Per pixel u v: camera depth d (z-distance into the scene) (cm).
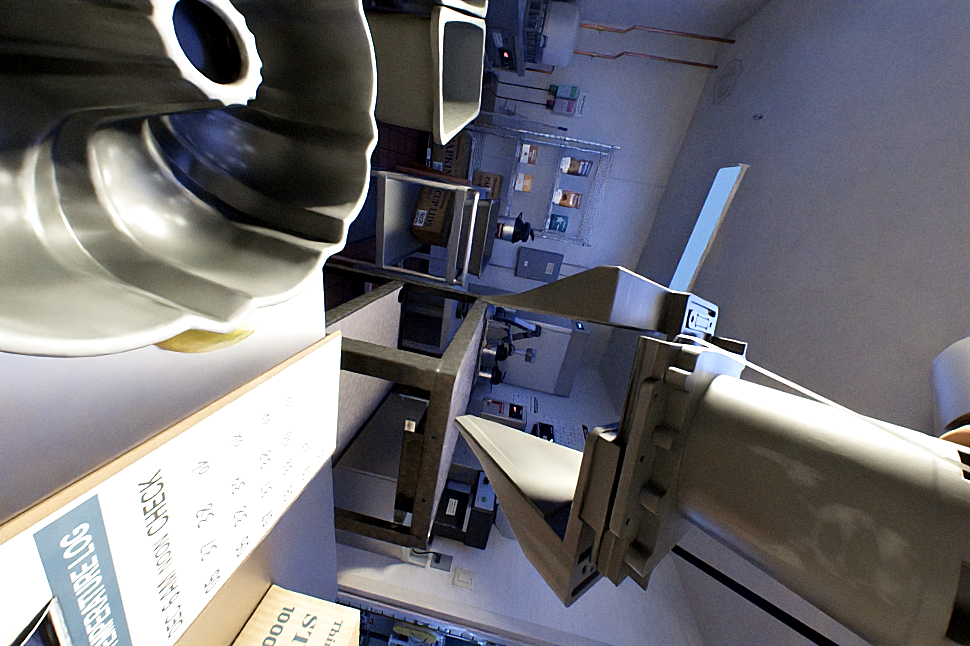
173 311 13.0
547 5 200.5
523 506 11.3
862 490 6.9
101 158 15.1
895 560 6.2
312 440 40.2
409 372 63.9
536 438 15.9
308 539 45.9
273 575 38.7
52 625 16.8
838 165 128.8
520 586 153.3
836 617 7.2
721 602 140.8
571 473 13.6
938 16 104.9
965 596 6.1
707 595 149.1
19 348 8.6
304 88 22.4
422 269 352.2
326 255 21.4
